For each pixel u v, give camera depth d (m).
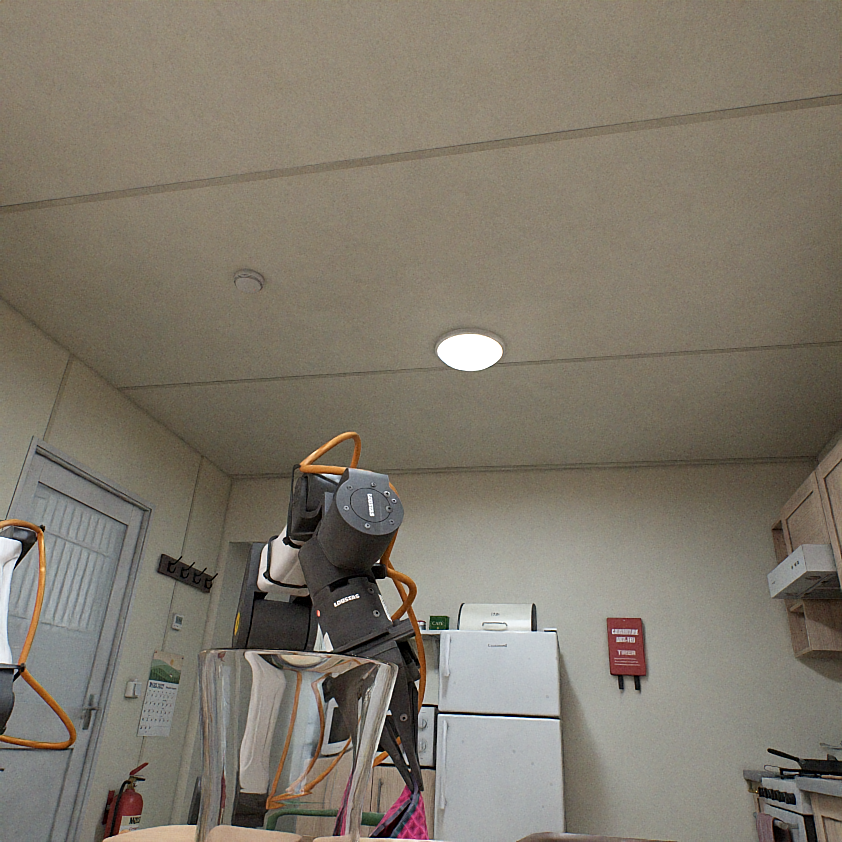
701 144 1.848
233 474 4.429
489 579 3.860
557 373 3.021
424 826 0.501
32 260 2.464
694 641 3.497
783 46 1.582
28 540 0.869
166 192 2.116
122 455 3.398
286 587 0.770
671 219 2.114
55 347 2.979
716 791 3.197
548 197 2.055
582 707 3.472
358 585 0.547
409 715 0.507
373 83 1.726
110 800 3.182
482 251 2.296
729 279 2.366
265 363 3.070
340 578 0.549
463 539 3.996
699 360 2.862
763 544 3.633
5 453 2.685
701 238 2.185
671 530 3.767
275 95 1.773
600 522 3.870
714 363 2.878
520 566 3.856
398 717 0.505
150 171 2.039
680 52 1.609
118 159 2.002
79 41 1.660
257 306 2.660
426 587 3.917
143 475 3.560
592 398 3.221
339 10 1.557
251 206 2.154
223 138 1.911
